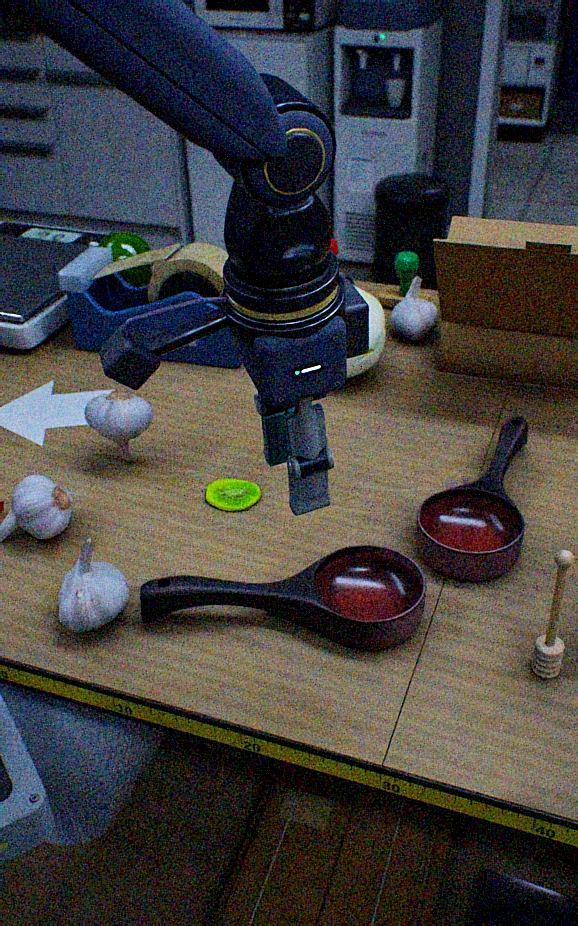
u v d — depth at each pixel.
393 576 0.734
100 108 3.384
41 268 1.178
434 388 1.005
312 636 0.699
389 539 0.792
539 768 0.596
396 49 3.192
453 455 0.896
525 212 4.028
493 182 4.379
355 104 3.259
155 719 0.659
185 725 0.650
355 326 0.526
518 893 1.173
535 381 1.004
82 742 0.956
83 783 1.002
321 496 0.588
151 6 0.356
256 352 0.498
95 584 0.687
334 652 0.685
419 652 0.683
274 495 0.849
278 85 0.436
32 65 3.385
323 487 0.582
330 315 0.496
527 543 0.784
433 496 0.787
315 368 0.508
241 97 0.395
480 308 0.949
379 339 0.983
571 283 0.866
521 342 0.983
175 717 0.649
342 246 3.548
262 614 0.720
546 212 4.022
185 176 3.466
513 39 4.674
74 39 0.352
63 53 3.316
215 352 1.046
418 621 0.691
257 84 0.397
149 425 0.869
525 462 0.884
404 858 1.215
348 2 3.059
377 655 0.681
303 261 0.470
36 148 3.533
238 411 0.974
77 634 0.706
